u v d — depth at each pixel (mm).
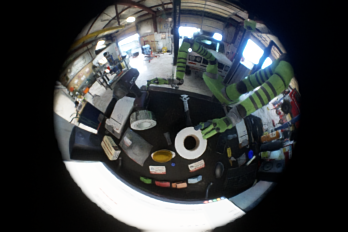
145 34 3293
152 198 94
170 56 3976
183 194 158
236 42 2188
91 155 112
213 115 401
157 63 3199
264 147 177
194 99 462
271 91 64
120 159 225
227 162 240
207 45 2622
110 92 2050
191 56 1471
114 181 86
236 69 433
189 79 2314
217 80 637
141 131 339
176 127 361
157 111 408
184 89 2016
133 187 116
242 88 315
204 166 247
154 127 356
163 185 178
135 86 281
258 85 175
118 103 419
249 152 229
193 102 449
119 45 3702
